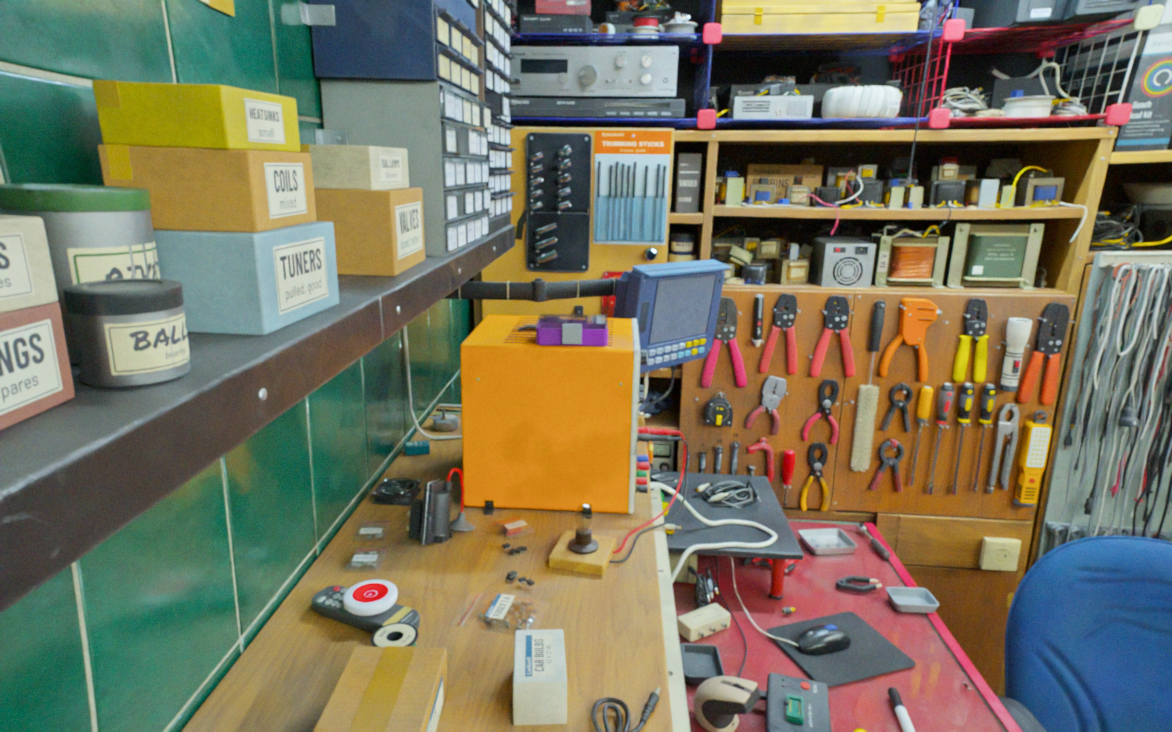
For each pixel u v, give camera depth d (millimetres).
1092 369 1794
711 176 1796
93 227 431
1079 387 1838
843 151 2094
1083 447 1888
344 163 802
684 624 1472
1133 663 1520
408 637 767
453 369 1769
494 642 820
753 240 1994
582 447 1088
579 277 1858
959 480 1932
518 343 1075
